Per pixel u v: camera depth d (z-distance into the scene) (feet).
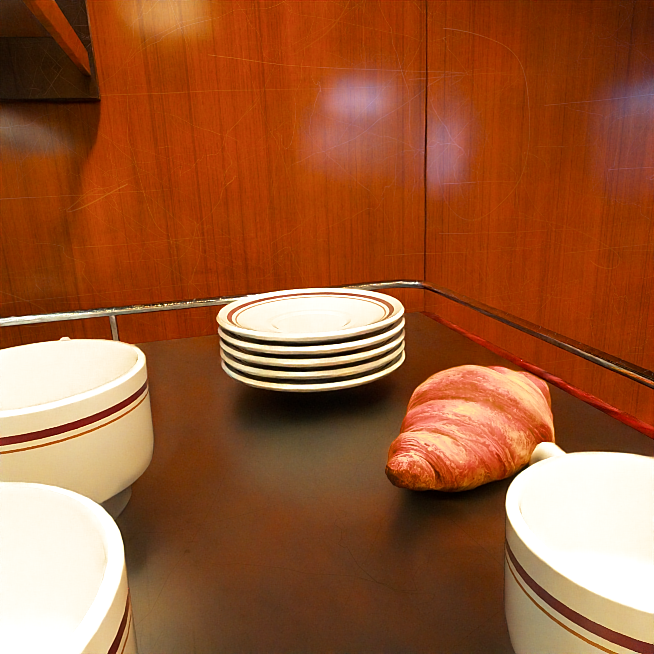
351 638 0.544
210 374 1.267
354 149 1.996
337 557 0.657
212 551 0.676
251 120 1.878
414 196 2.102
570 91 2.163
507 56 2.059
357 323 1.152
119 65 1.733
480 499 0.758
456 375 0.823
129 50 1.729
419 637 0.541
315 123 1.936
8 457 0.605
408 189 2.089
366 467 0.850
